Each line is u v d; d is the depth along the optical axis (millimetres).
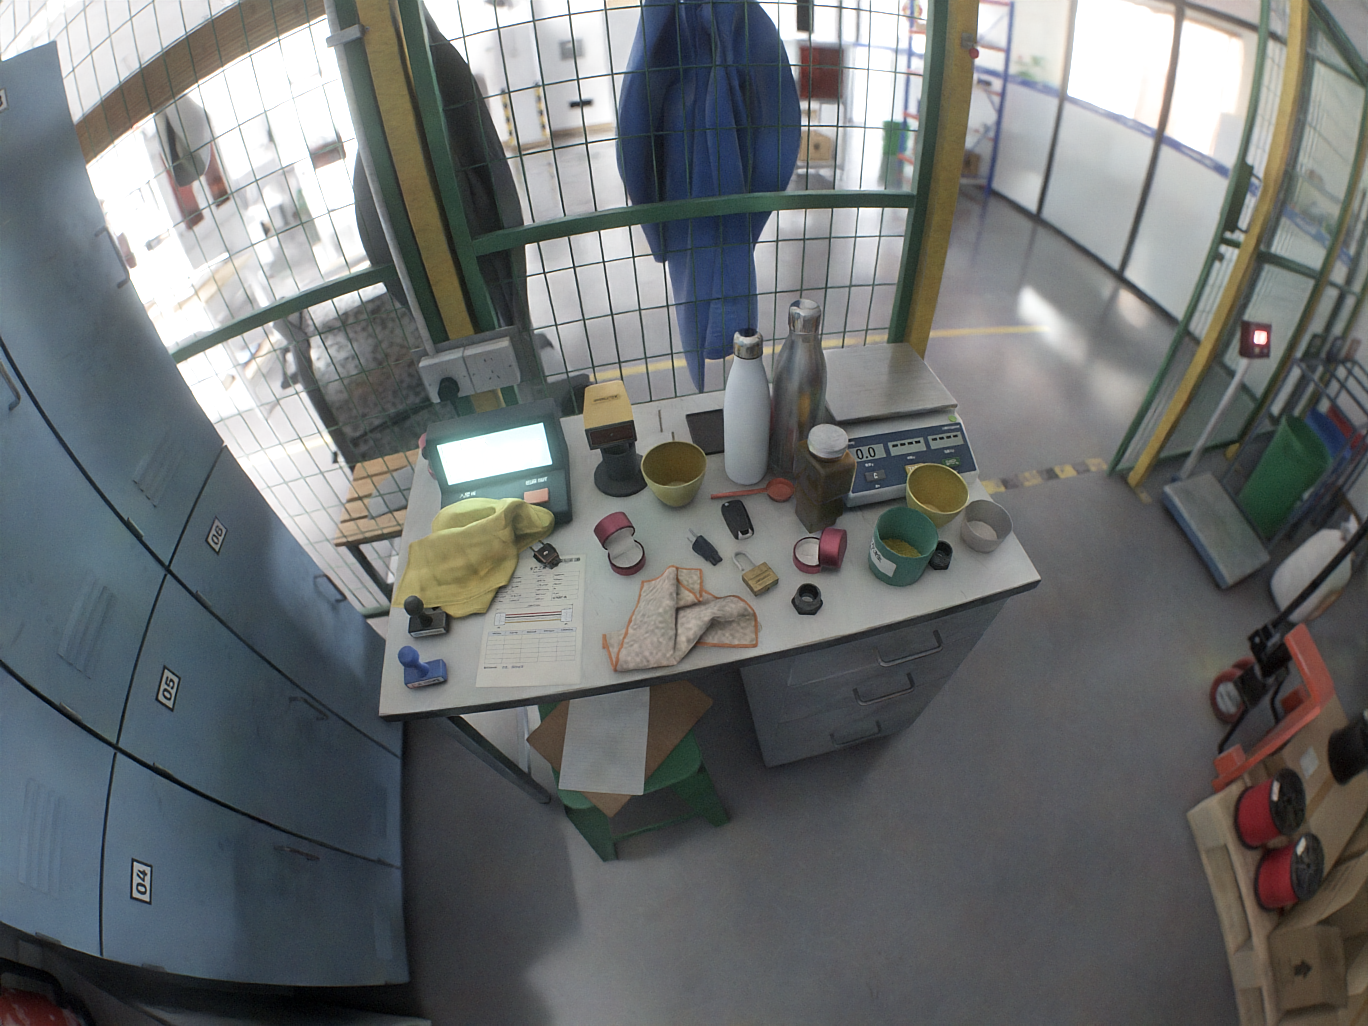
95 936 227
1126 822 1052
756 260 3121
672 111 782
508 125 5792
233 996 588
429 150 688
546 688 688
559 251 3418
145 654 514
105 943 236
